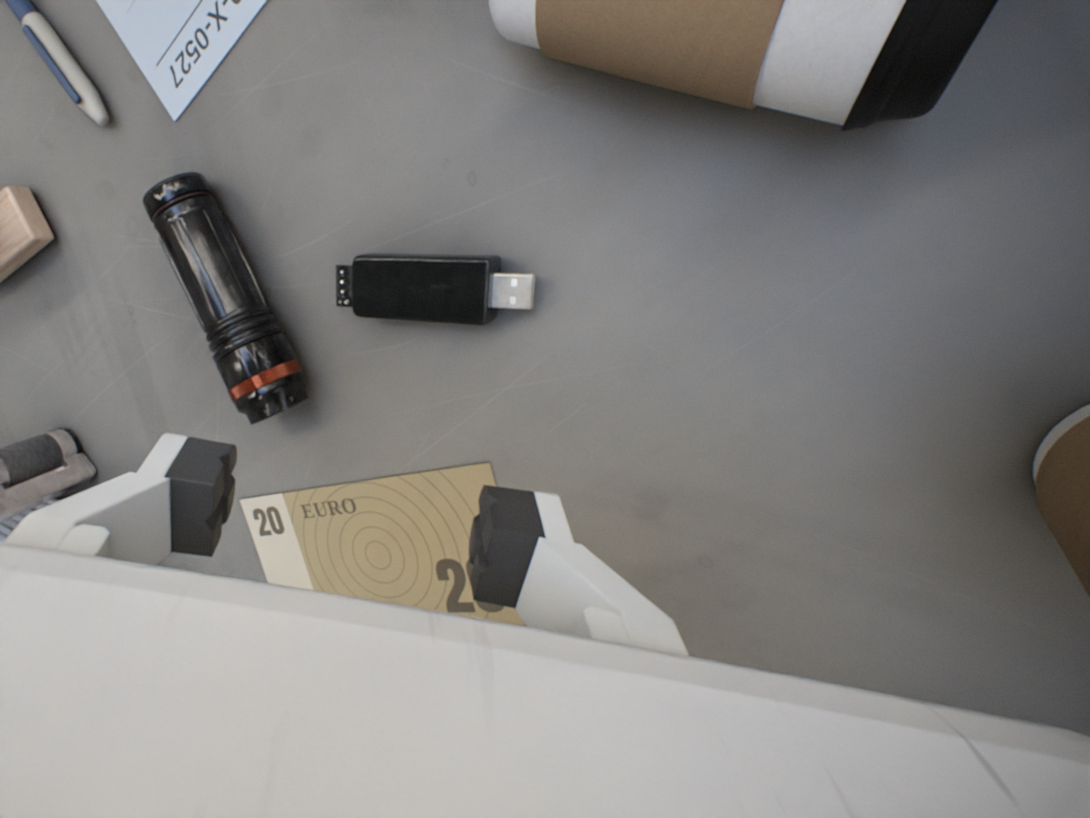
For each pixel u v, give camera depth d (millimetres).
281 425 314
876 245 197
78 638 78
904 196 192
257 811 64
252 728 71
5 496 339
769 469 225
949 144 185
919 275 195
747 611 240
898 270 196
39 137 333
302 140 269
